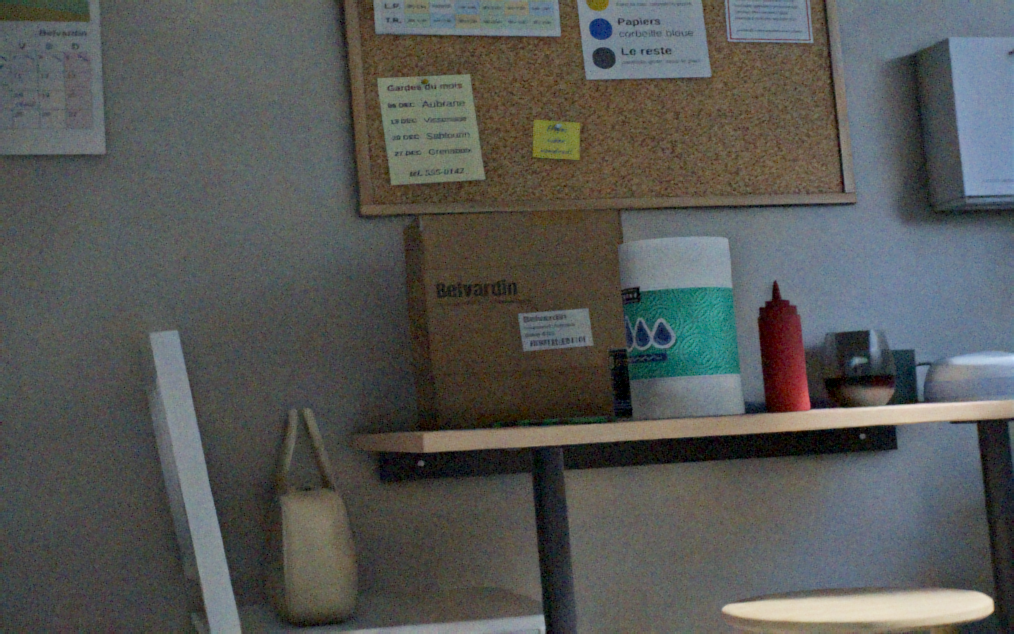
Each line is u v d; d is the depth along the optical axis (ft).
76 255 8.430
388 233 8.803
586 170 9.050
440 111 8.897
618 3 9.191
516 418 7.831
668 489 8.998
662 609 8.918
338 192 8.767
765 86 9.340
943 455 9.381
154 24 8.644
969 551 9.354
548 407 7.866
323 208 8.739
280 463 7.777
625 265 7.261
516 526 8.788
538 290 7.915
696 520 9.014
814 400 7.654
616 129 9.114
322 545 7.131
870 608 6.798
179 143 8.607
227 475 8.481
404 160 8.818
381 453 8.571
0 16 8.465
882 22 9.586
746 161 9.265
